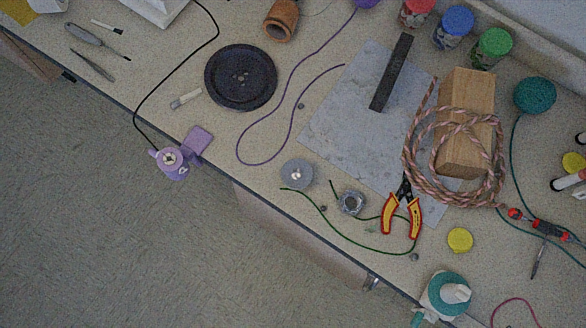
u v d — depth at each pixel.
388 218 0.983
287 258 1.688
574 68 1.039
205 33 1.077
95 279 1.628
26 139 1.738
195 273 1.654
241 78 1.055
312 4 1.116
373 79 1.074
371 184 1.009
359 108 1.053
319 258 1.429
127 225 1.682
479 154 0.947
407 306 1.673
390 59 1.006
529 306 0.963
